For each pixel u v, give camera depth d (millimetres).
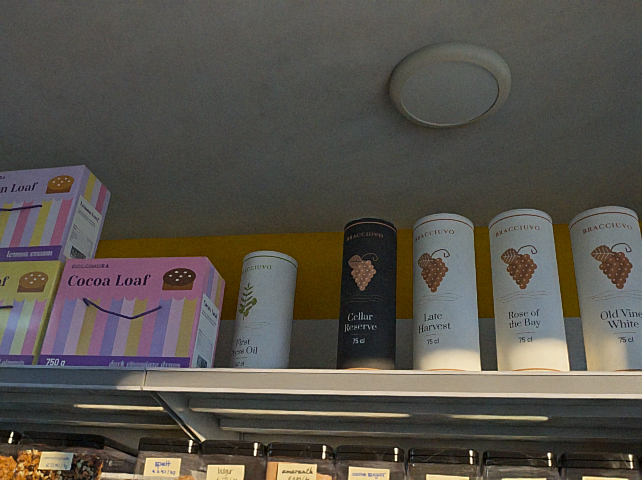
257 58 1140
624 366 908
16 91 1269
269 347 1193
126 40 1121
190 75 1193
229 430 1308
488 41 1064
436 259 1051
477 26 1036
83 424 1379
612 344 931
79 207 1296
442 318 1000
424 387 912
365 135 1320
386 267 1078
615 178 1392
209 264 1168
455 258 1048
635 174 1372
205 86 1218
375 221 1111
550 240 1042
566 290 1500
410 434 1211
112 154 1449
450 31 1051
